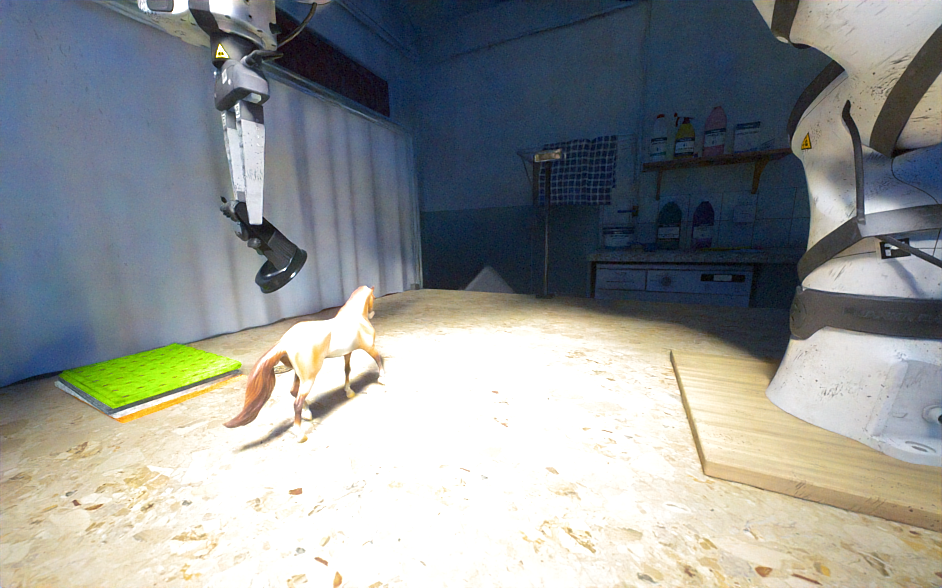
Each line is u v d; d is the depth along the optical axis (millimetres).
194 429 389
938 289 287
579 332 754
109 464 330
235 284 824
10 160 520
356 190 1170
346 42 1781
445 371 546
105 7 600
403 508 268
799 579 207
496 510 264
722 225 1763
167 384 451
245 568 221
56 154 553
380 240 1296
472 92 2228
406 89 2262
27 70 522
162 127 676
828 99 341
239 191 446
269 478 306
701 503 267
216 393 482
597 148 1643
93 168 601
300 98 957
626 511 261
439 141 2396
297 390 373
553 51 1974
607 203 1672
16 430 395
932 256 272
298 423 351
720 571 213
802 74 1540
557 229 2145
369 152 1197
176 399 453
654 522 250
